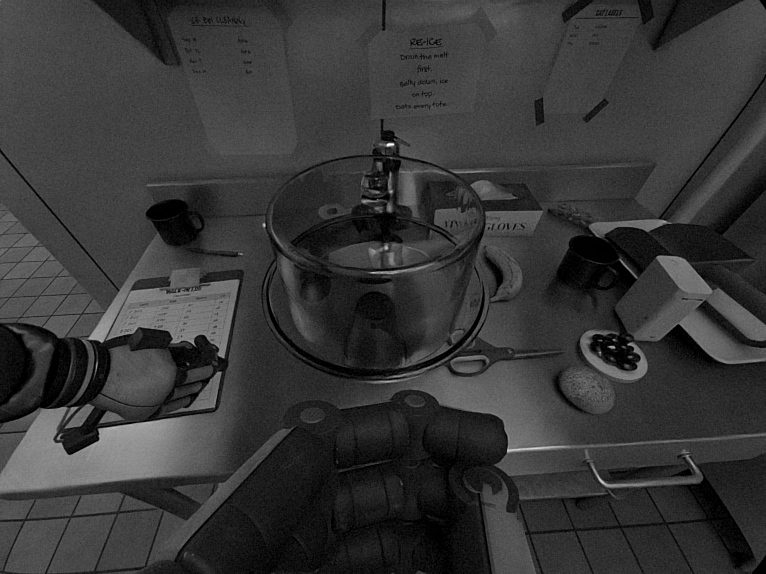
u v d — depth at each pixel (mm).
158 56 608
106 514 1139
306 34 620
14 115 686
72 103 677
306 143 767
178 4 579
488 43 650
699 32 663
